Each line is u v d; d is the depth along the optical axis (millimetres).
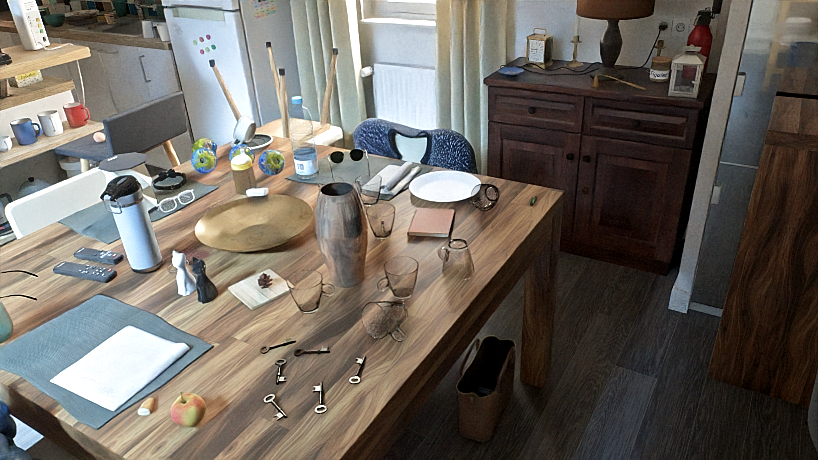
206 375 1261
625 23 2785
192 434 1124
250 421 1144
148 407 1169
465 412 1982
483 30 2888
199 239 1666
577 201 2829
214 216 1807
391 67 3433
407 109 3504
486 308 1548
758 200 1866
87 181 2135
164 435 1125
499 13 2920
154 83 3792
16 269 1673
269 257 1659
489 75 2817
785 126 1783
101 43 3892
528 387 2235
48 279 1619
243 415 1158
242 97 3409
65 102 2895
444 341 1343
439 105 3192
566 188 2829
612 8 2427
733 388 2178
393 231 1748
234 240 1740
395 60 3514
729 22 2025
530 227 1727
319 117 3811
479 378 2205
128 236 1553
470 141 3214
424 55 3401
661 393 2175
